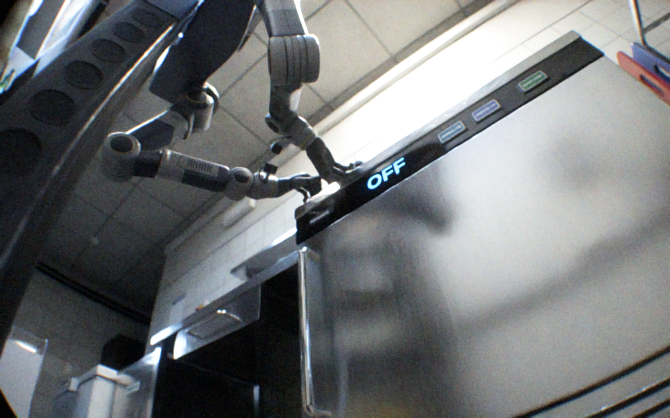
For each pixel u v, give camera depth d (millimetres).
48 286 3524
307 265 719
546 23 1784
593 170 471
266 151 3004
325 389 577
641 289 350
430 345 505
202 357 1165
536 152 556
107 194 3129
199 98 965
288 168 2780
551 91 595
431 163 703
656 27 1259
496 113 658
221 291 2465
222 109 2684
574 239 444
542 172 530
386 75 2491
